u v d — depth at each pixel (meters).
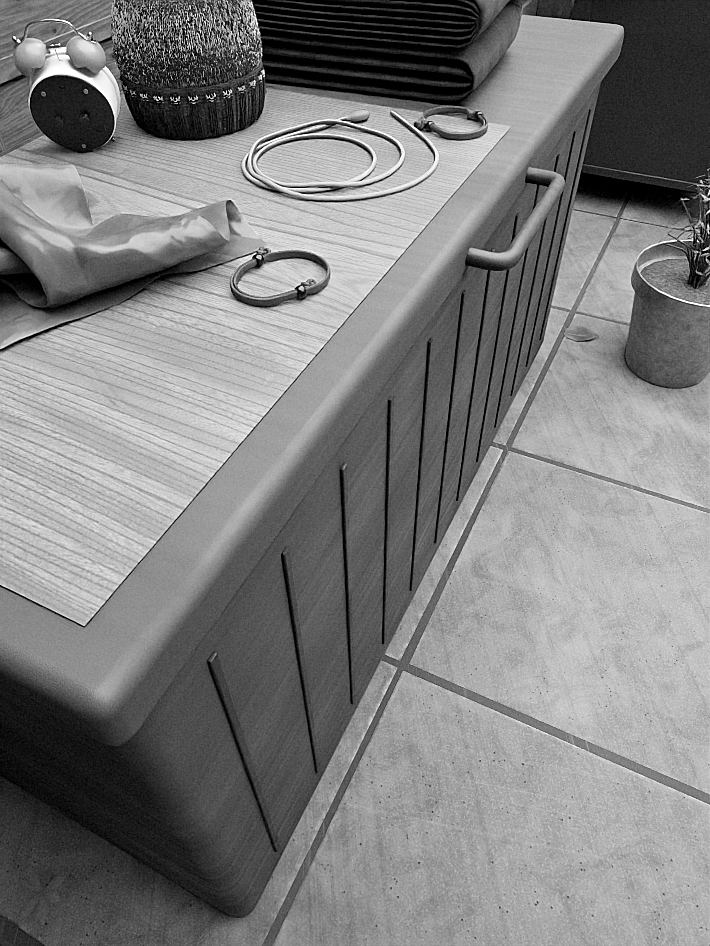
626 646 0.940
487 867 0.761
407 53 0.768
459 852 0.772
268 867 0.718
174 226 0.510
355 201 0.631
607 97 1.608
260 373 0.464
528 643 0.947
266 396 0.448
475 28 0.722
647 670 0.916
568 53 0.907
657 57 1.514
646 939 0.713
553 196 0.673
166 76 0.684
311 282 0.523
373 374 0.485
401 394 0.613
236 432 0.425
